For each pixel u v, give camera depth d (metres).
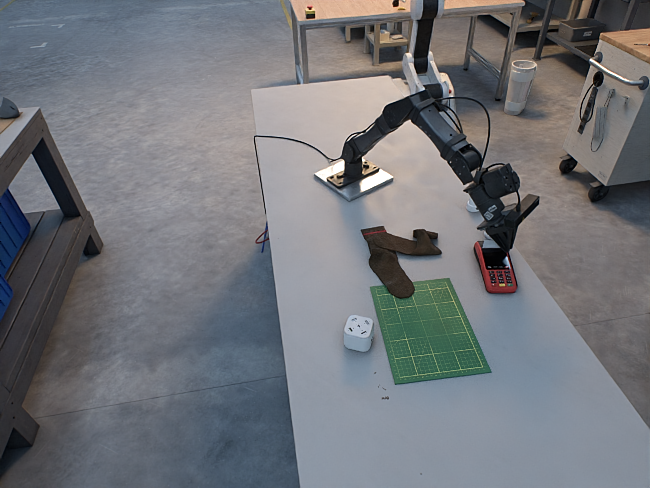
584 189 3.039
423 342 1.091
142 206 3.070
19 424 1.777
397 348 1.081
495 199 1.187
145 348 2.190
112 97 4.462
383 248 1.342
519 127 3.714
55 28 6.323
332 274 1.278
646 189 3.014
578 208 2.887
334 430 0.938
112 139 3.805
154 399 1.984
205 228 2.868
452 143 1.186
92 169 3.454
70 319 2.344
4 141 1.949
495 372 1.026
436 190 1.565
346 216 1.474
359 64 4.893
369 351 1.080
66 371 2.108
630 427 0.921
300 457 0.899
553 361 1.042
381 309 1.172
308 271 1.290
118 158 3.565
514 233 1.224
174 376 2.068
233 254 2.675
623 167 2.718
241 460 1.774
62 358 2.163
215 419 1.905
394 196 1.548
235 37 5.741
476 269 1.273
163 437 1.854
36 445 1.848
